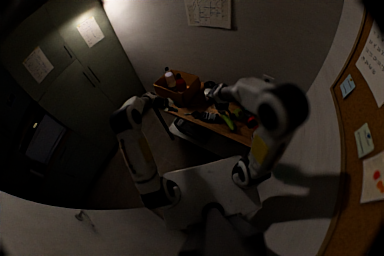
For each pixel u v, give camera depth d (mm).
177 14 617
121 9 692
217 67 875
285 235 254
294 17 277
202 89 1054
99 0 596
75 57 787
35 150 681
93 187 1586
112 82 1326
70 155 1122
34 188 730
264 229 415
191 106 979
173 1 529
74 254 191
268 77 674
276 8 300
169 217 443
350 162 122
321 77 368
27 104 583
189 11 563
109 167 1722
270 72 644
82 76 957
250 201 419
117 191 1514
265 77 689
